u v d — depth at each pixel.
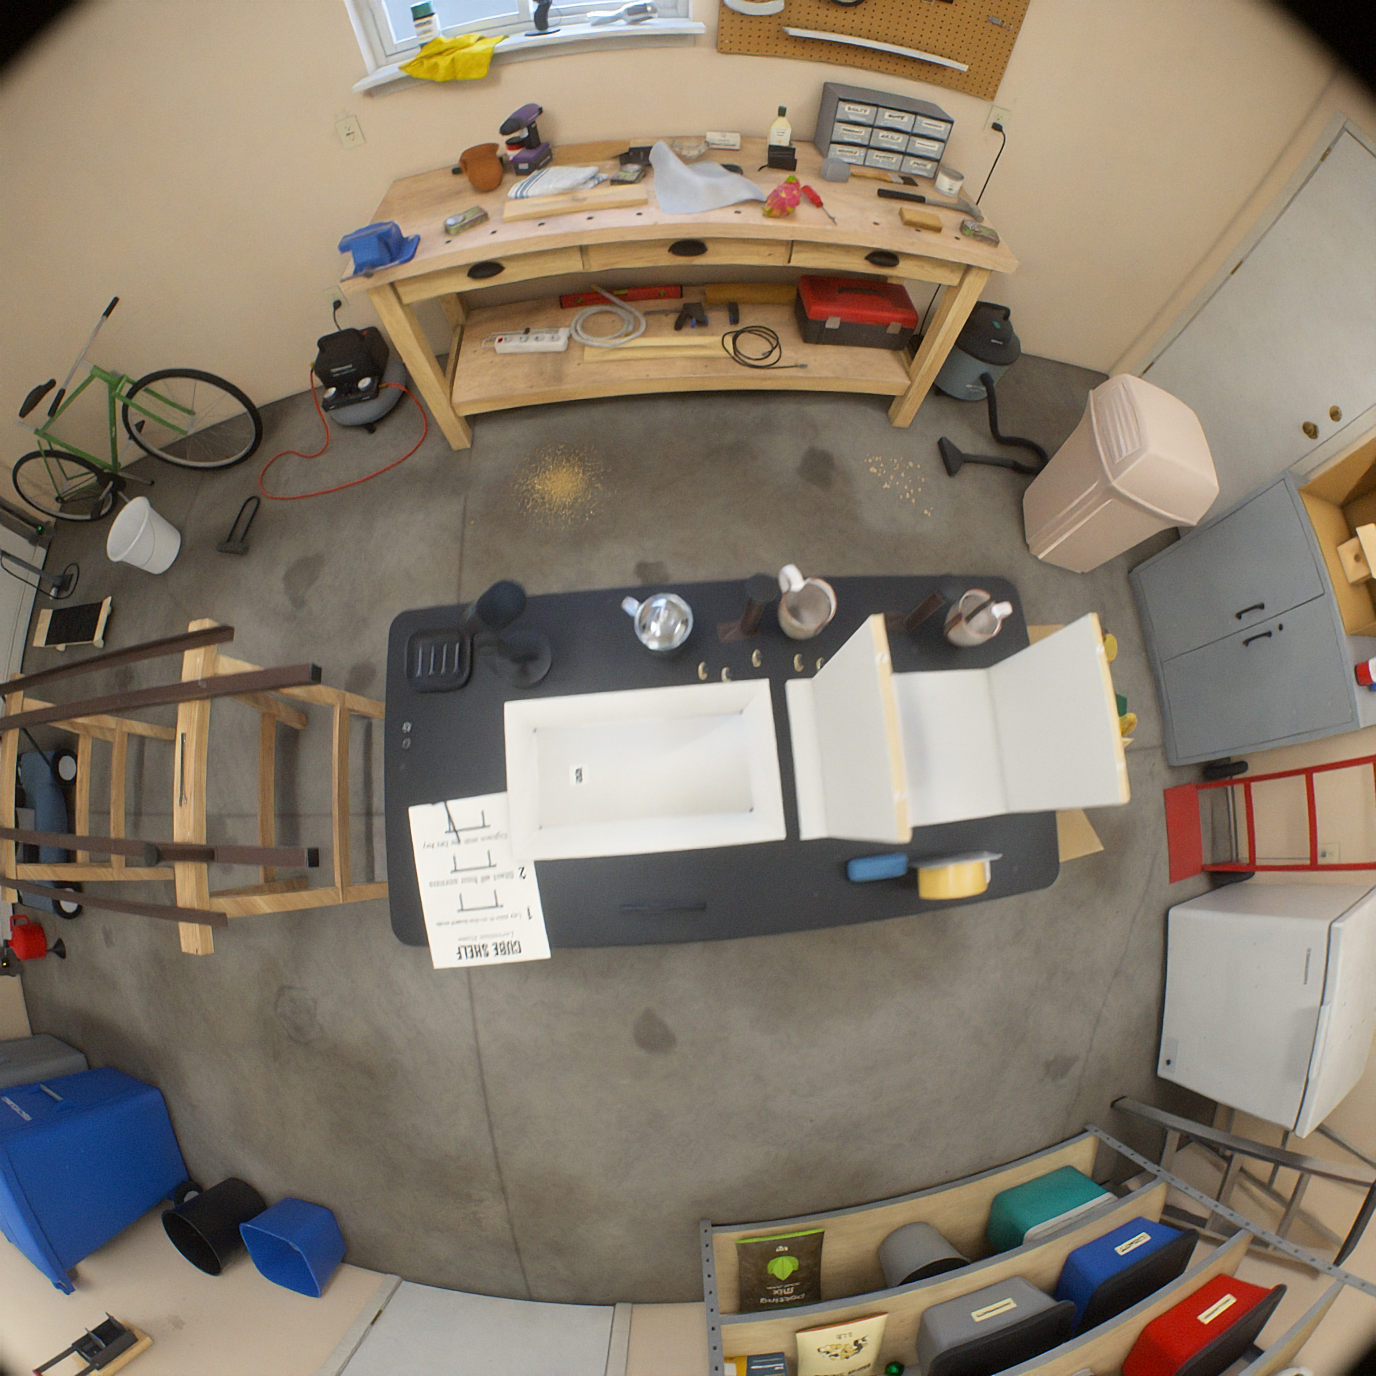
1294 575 0.972
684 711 0.919
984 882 0.768
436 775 0.915
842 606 0.970
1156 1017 1.474
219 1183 1.253
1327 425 0.868
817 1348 0.809
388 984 1.530
